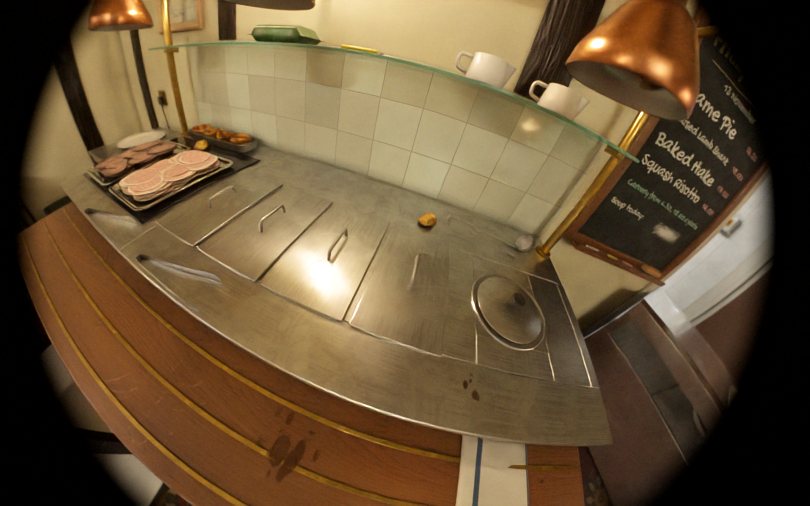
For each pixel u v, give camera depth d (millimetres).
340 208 583
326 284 384
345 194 661
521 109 530
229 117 792
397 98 608
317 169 755
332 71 599
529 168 621
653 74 115
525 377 319
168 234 367
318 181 688
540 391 299
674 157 422
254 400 261
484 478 229
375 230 543
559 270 827
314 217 526
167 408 199
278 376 301
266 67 628
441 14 446
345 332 329
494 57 362
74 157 627
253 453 204
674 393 560
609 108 447
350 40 538
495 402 279
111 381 180
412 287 426
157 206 408
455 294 446
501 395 289
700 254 912
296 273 385
